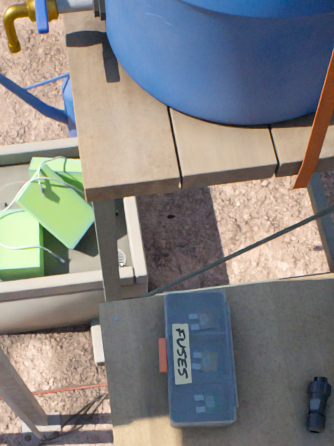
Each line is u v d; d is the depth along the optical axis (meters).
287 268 1.563
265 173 0.852
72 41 0.923
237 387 0.695
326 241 1.327
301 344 0.713
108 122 0.866
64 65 1.833
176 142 0.853
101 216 0.913
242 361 0.707
